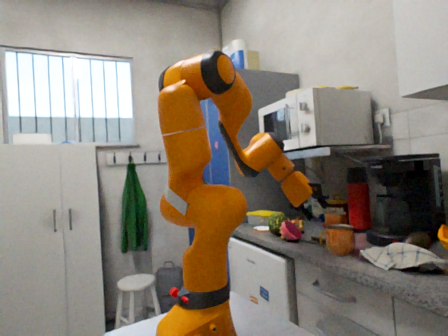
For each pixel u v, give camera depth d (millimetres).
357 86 1519
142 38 2718
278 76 1872
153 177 2701
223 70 681
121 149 2600
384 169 1047
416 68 944
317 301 1034
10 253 1857
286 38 2044
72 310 1979
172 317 684
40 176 1940
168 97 660
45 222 1940
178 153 671
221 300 693
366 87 1469
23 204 1896
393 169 1032
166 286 2539
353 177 1310
